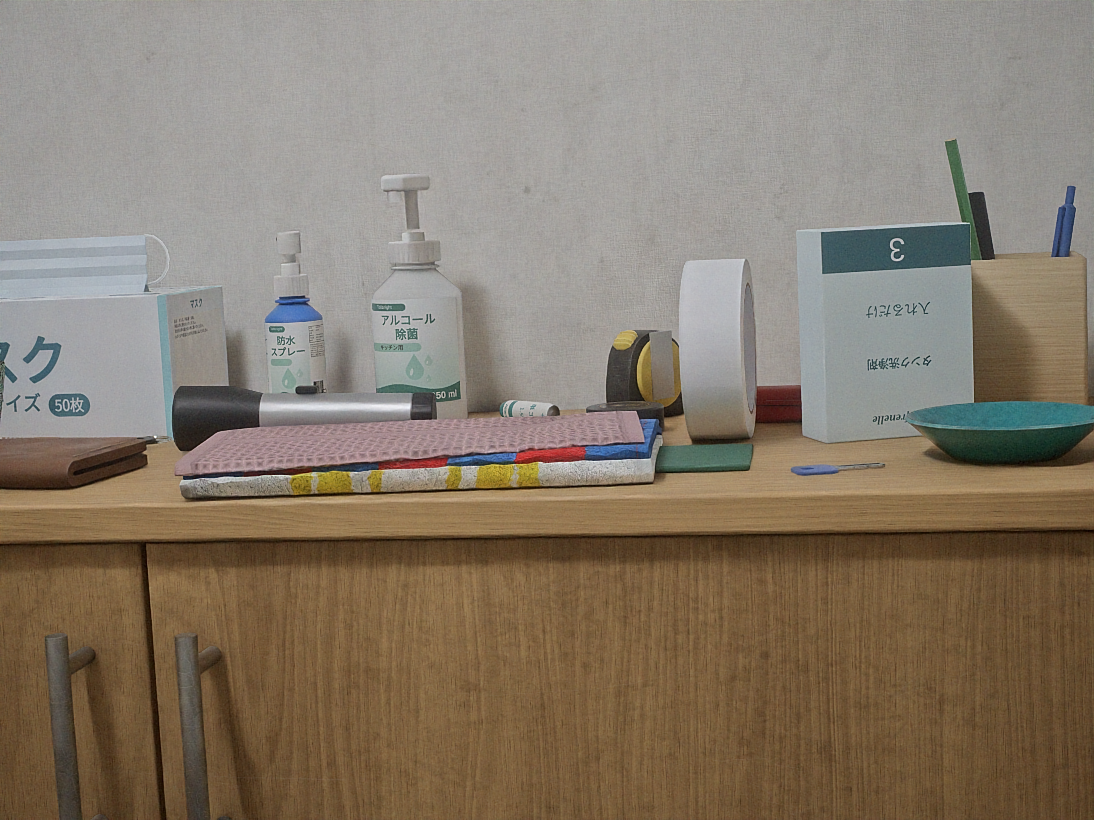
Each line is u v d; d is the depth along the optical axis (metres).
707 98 1.330
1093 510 0.951
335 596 1.036
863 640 0.988
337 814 1.053
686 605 1.003
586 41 1.340
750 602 0.996
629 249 1.354
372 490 1.031
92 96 1.409
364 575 1.032
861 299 1.132
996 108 1.297
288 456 1.042
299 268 1.333
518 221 1.365
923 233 1.137
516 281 1.371
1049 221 1.300
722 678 1.004
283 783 1.056
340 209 1.387
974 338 1.201
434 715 1.035
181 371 1.308
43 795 1.083
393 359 1.294
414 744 1.039
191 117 1.398
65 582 1.063
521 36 1.348
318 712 1.047
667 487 1.010
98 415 1.308
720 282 1.139
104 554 1.057
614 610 1.010
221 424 1.209
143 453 1.178
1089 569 0.963
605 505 0.995
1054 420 1.086
